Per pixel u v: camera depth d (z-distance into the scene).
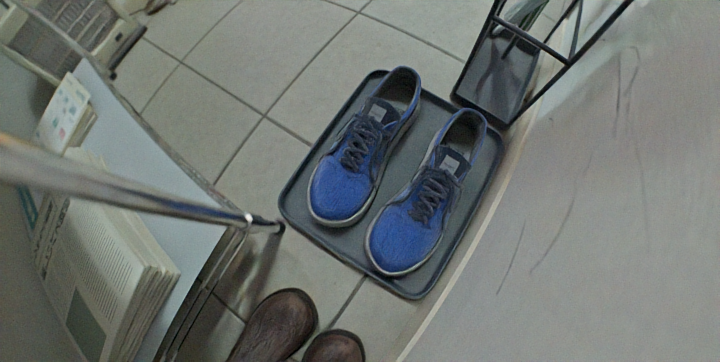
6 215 0.254
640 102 0.126
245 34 0.489
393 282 0.363
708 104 0.063
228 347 0.344
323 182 0.353
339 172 0.351
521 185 0.289
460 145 0.383
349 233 0.382
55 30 0.269
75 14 0.332
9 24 0.182
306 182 0.402
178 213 0.160
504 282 0.201
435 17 0.486
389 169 0.404
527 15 0.342
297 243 0.384
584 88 0.232
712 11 0.058
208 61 0.475
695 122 0.071
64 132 0.287
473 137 0.381
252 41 0.482
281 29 0.487
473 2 0.499
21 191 0.263
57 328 0.227
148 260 0.219
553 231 0.174
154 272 0.222
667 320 0.052
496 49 0.461
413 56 0.460
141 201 0.124
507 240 0.244
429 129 0.419
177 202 0.159
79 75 0.354
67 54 0.361
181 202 0.163
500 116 0.424
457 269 0.313
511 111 0.425
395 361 0.287
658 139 0.099
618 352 0.066
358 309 0.359
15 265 0.218
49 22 0.248
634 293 0.076
